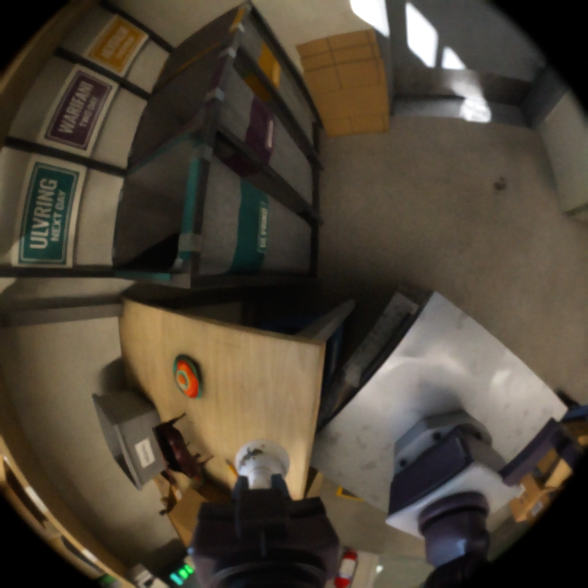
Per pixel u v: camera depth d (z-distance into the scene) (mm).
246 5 318
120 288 590
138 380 517
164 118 588
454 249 845
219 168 441
